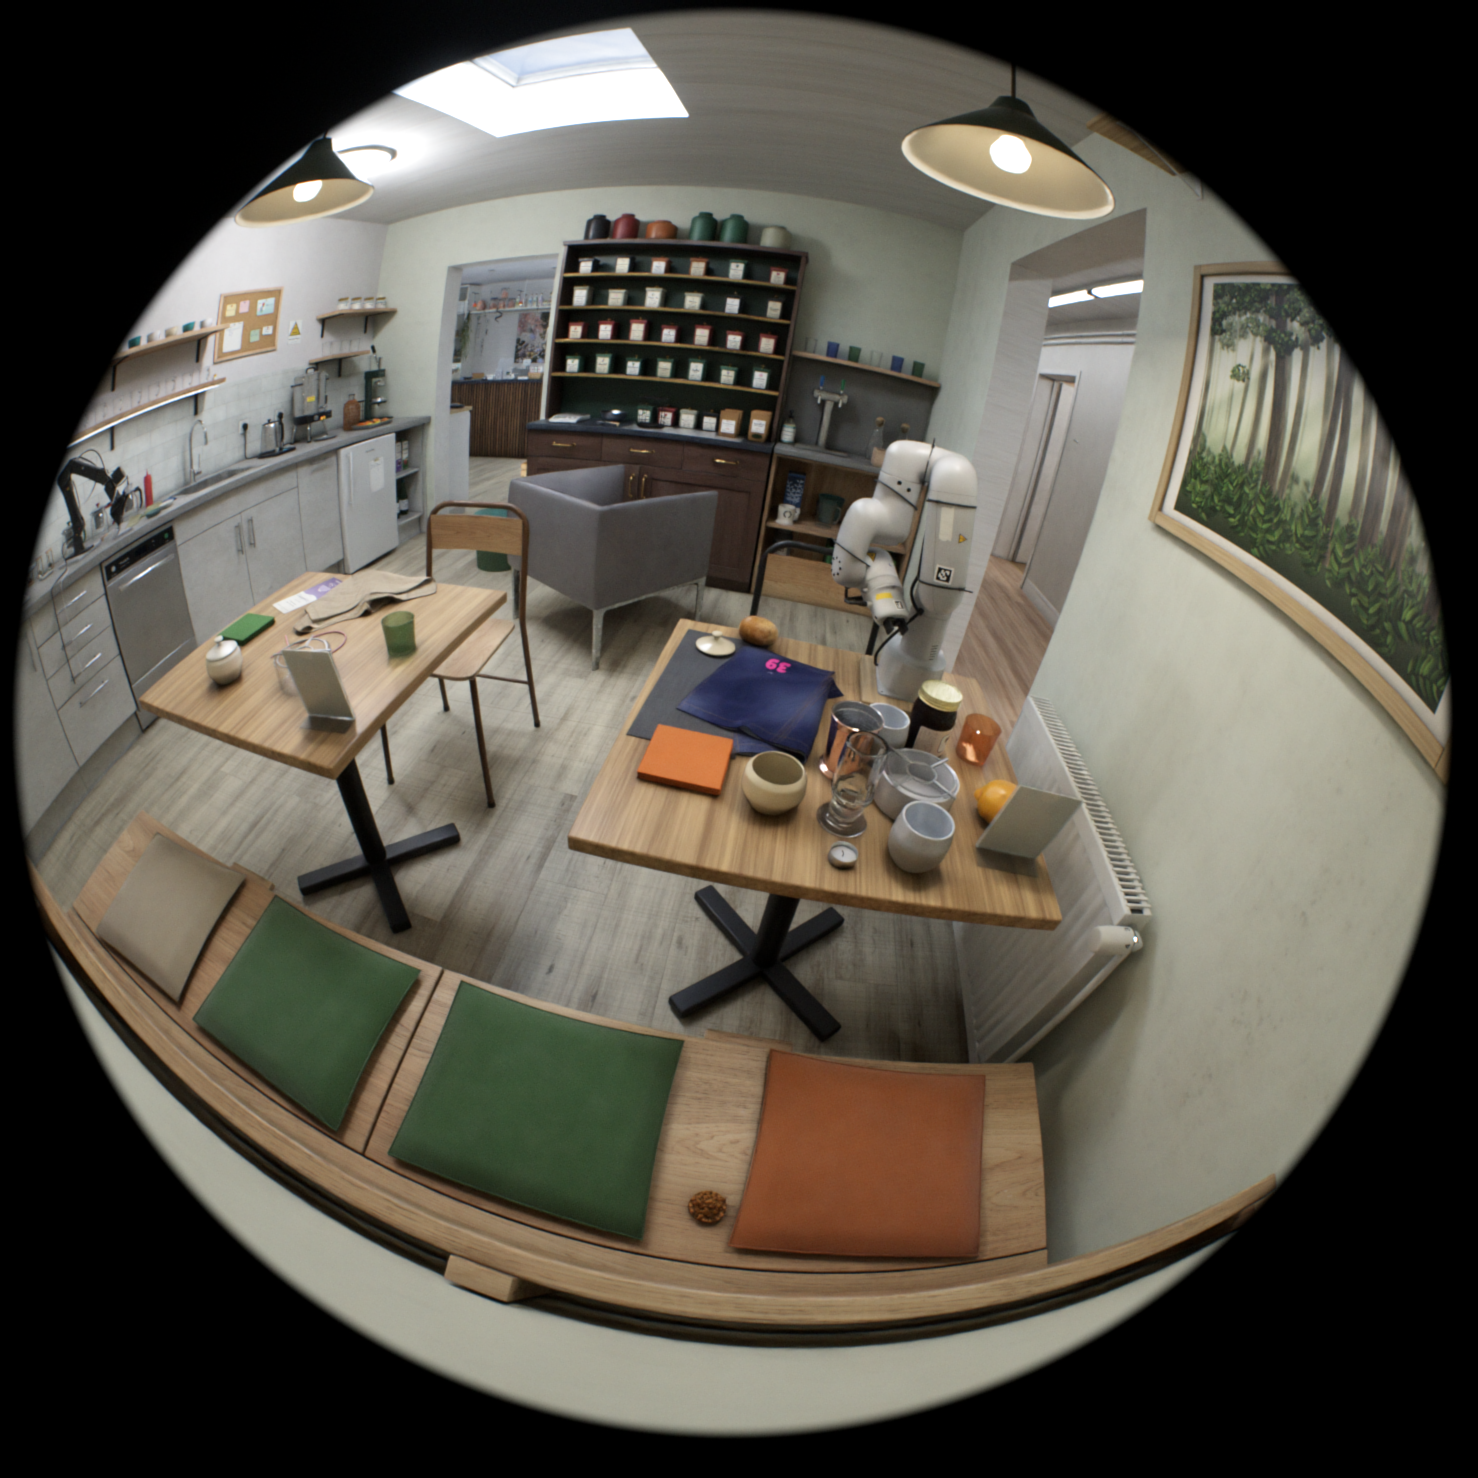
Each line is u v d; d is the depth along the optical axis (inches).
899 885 29.25
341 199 21.33
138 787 53.44
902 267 98.77
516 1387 2.13
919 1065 31.22
